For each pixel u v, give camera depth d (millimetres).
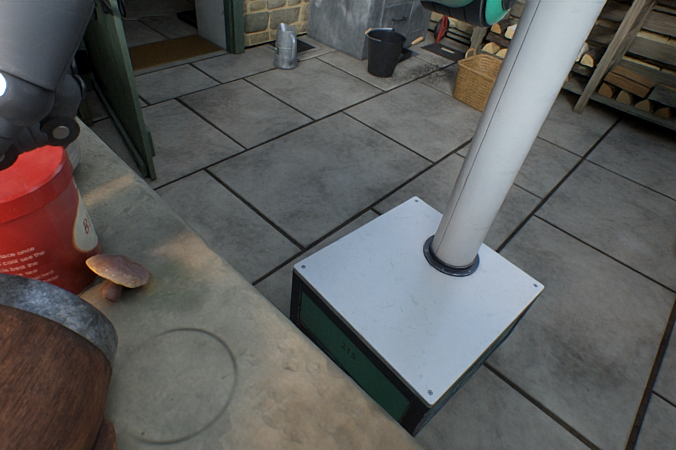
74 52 178
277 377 338
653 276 1592
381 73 2692
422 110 2429
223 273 411
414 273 1075
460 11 435
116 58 1439
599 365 1271
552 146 2276
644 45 2570
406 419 918
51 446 207
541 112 782
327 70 2713
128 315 365
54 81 173
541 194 1921
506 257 1584
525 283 1089
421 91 2625
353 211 1691
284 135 2076
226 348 352
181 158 1835
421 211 1265
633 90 2450
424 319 971
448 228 1030
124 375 325
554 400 1170
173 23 3064
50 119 208
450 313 991
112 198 474
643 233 1785
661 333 1390
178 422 304
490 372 1216
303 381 337
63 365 223
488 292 1053
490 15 426
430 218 1245
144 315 367
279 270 1422
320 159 1941
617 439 1107
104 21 1393
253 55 2772
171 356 341
